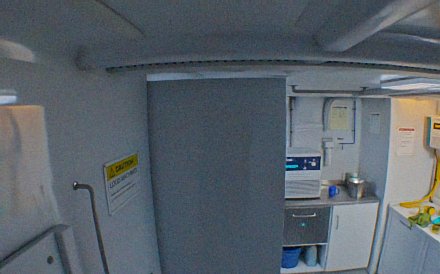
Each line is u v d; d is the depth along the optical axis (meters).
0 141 0.273
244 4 0.303
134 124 0.766
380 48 0.416
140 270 0.743
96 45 0.433
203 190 0.925
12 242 0.276
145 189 0.845
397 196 2.220
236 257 0.949
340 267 2.390
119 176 0.650
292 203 2.366
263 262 0.946
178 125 0.904
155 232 0.918
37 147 0.352
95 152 0.539
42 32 0.317
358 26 0.279
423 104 2.110
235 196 0.921
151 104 0.900
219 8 0.316
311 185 2.439
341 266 2.388
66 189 0.426
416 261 1.660
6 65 0.278
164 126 0.906
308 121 2.829
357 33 0.307
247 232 0.934
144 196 0.832
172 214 0.942
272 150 0.896
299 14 0.333
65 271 0.364
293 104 2.820
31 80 0.334
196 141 0.906
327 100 2.652
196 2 0.293
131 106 0.742
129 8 0.293
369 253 2.358
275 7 0.311
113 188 0.612
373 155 2.496
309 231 2.359
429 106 2.108
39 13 0.256
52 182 0.386
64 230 0.364
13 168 0.296
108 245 0.565
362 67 0.554
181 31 0.405
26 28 0.285
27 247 0.293
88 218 0.492
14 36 0.276
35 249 0.302
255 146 0.898
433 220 1.675
